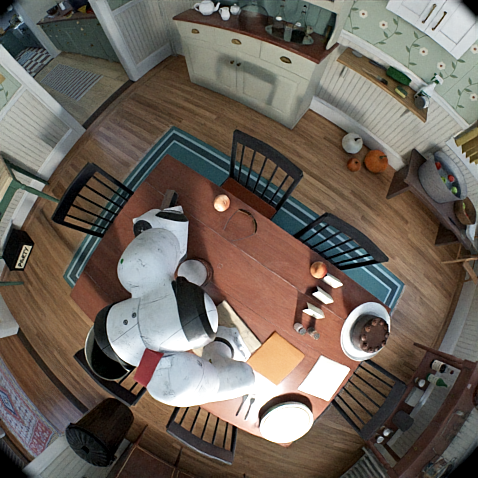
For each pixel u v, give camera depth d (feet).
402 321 4.884
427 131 3.790
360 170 5.754
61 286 5.032
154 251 1.002
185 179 3.023
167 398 0.728
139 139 5.918
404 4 1.464
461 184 3.628
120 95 6.361
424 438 2.137
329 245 5.301
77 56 7.293
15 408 3.796
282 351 2.564
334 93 5.017
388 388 4.457
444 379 3.627
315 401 2.406
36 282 5.021
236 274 2.777
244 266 2.796
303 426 2.196
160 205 2.948
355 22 2.685
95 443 2.531
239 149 5.820
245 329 2.595
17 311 4.779
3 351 4.379
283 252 2.832
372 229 5.409
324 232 5.365
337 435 4.182
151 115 6.104
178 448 4.116
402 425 3.114
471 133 2.557
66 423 4.013
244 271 2.784
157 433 4.219
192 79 6.193
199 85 6.357
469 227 3.898
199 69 5.476
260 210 3.904
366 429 2.006
